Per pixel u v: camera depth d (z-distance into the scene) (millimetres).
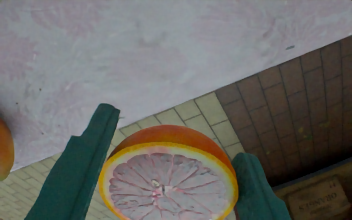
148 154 108
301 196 1872
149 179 116
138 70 339
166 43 315
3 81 329
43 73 328
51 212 61
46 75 331
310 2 286
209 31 308
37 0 261
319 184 1857
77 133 411
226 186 115
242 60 340
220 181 114
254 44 324
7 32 281
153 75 346
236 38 317
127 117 394
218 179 113
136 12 285
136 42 311
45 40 296
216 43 320
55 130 403
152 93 367
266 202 106
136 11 284
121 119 396
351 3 287
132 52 320
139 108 384
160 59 330
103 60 324
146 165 112
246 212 112
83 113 382
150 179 116
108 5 276
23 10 266
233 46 324
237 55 334
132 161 111
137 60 328
